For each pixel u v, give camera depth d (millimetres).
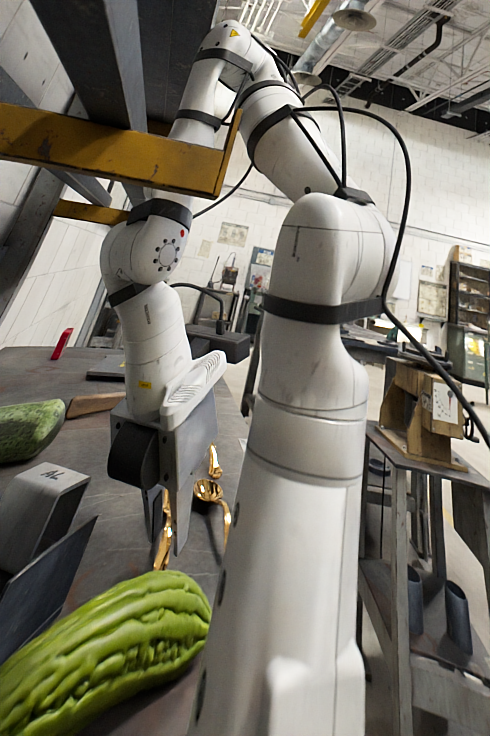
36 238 1453
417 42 10373
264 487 360
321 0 6033
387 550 3165
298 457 360
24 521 645
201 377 599
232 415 1089
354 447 376
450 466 2458
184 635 528
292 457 360
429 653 2263
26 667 482
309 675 335
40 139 479
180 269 9339
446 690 2224
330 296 393
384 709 2401
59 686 485
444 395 2475
